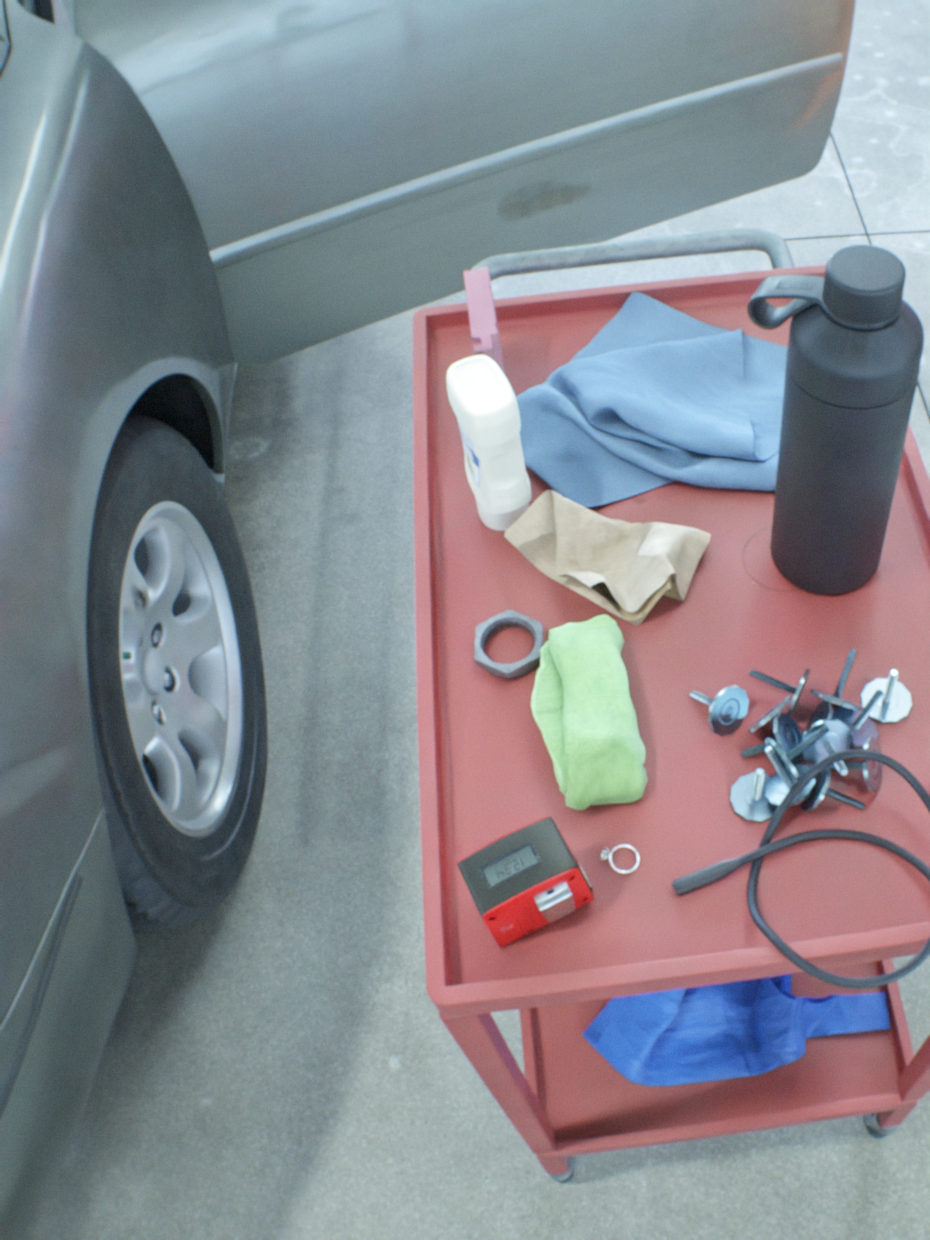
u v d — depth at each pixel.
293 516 2.024
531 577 0.930
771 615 0.902
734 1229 1.367
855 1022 1.259
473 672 0.881
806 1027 1.262
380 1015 1.531
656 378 1.021
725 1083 1.241
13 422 1.046
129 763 1.222
